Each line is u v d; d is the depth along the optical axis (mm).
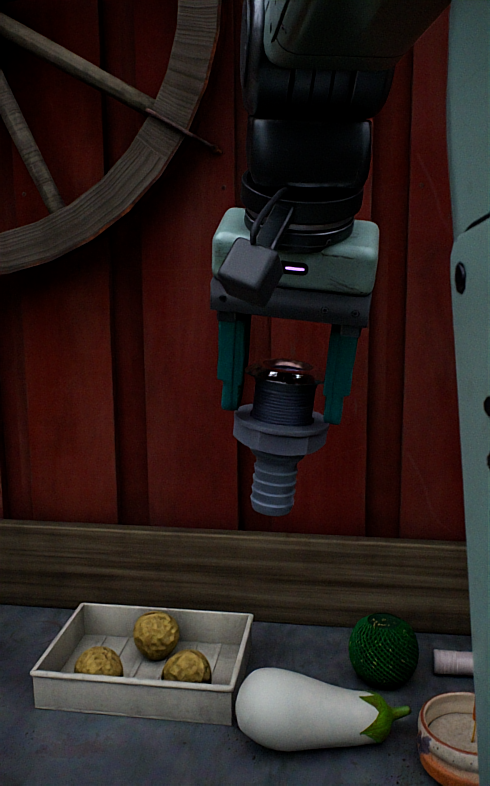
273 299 464
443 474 999
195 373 1028
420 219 949
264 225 410
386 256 981
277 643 993
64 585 1082
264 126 408
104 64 992
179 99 903
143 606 1069
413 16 286
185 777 752
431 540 1008
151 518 1074
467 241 103
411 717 840
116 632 1007
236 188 990
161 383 1037
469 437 107
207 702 828
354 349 483
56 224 953
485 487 102
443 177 936
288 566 1025
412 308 969
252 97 394
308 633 1016
